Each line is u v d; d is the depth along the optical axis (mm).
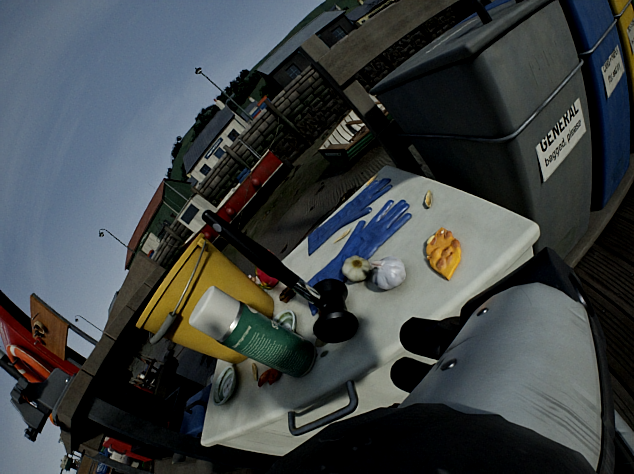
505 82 215
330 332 288
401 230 375
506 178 330
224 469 586
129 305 540
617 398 195
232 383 402
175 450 385
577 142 276
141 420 372
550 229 381
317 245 570
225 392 423
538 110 232
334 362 295
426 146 522
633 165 328
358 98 569
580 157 296
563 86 209
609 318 305
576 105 234
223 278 441
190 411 728
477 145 337
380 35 467
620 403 183
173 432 411
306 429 254
